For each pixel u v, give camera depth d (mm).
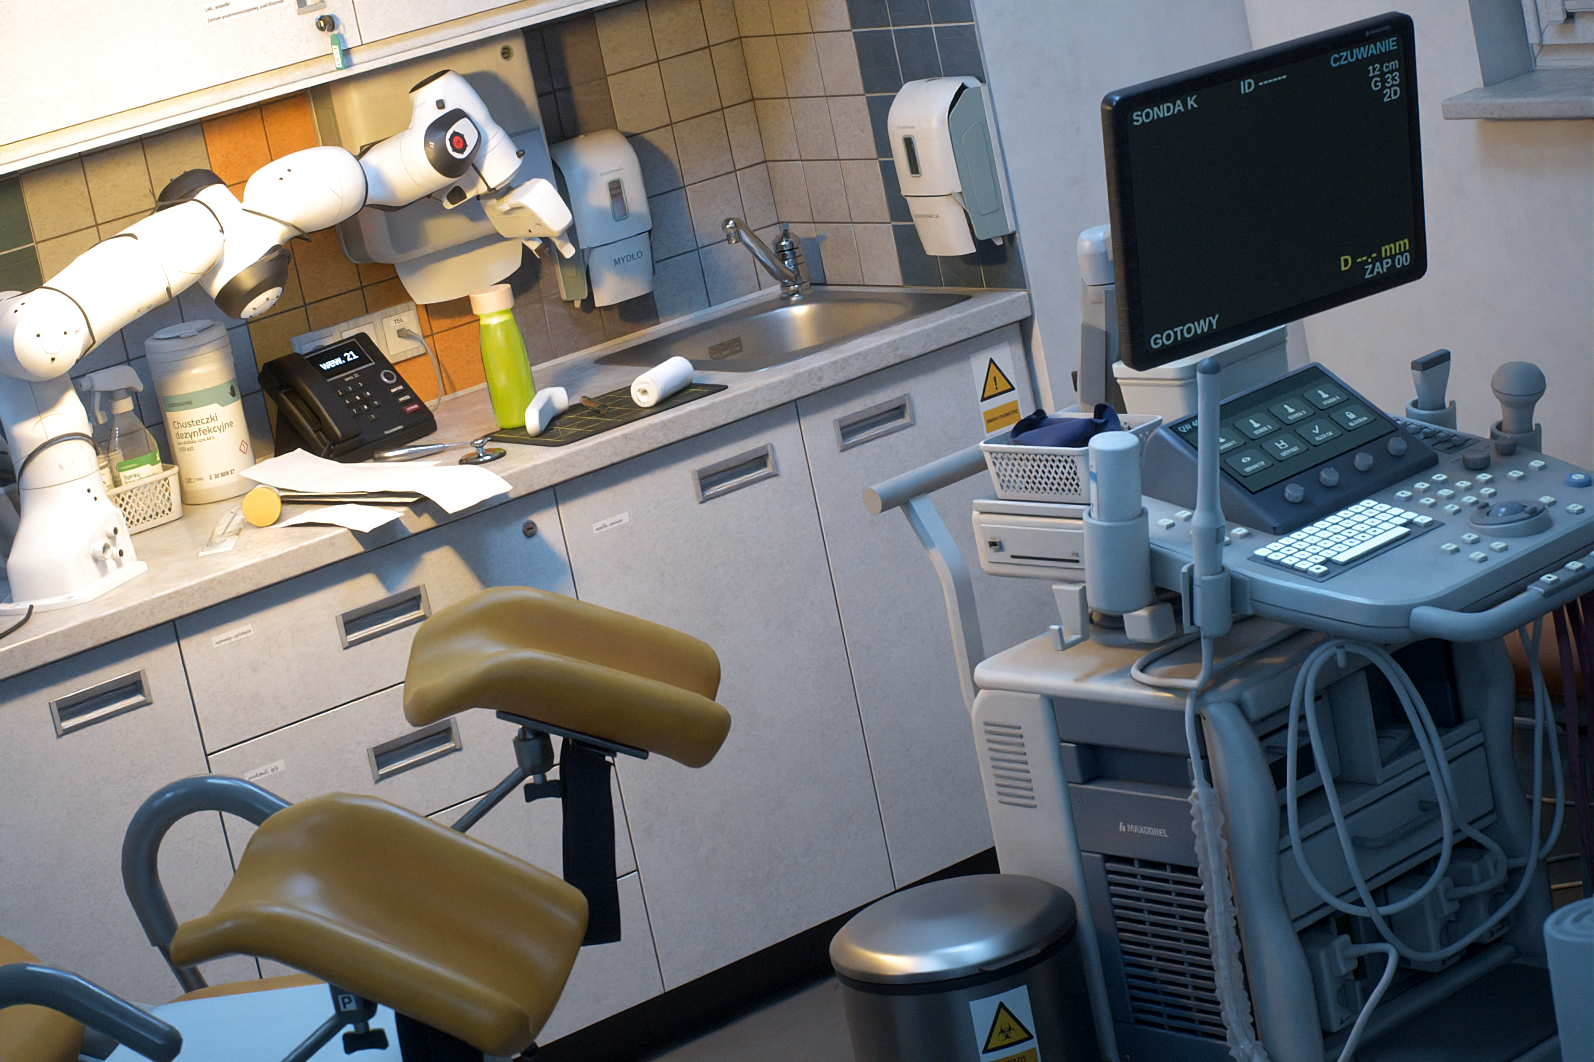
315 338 5780
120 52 5243
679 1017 5591
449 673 3898
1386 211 4479
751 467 5555
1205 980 4482
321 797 3403
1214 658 4477
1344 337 6017
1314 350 6083
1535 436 4524
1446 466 4463
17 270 5521
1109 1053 4648
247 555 5119
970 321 5718
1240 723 4340
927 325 5678
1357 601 4130
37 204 5534
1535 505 4274
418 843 3352
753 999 5659
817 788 5623
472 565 5288
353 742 5196
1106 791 4521
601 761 3965
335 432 5530
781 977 5688
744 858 5557
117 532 5136
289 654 5138
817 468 5600
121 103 5247
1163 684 4371
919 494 4750
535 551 5343
